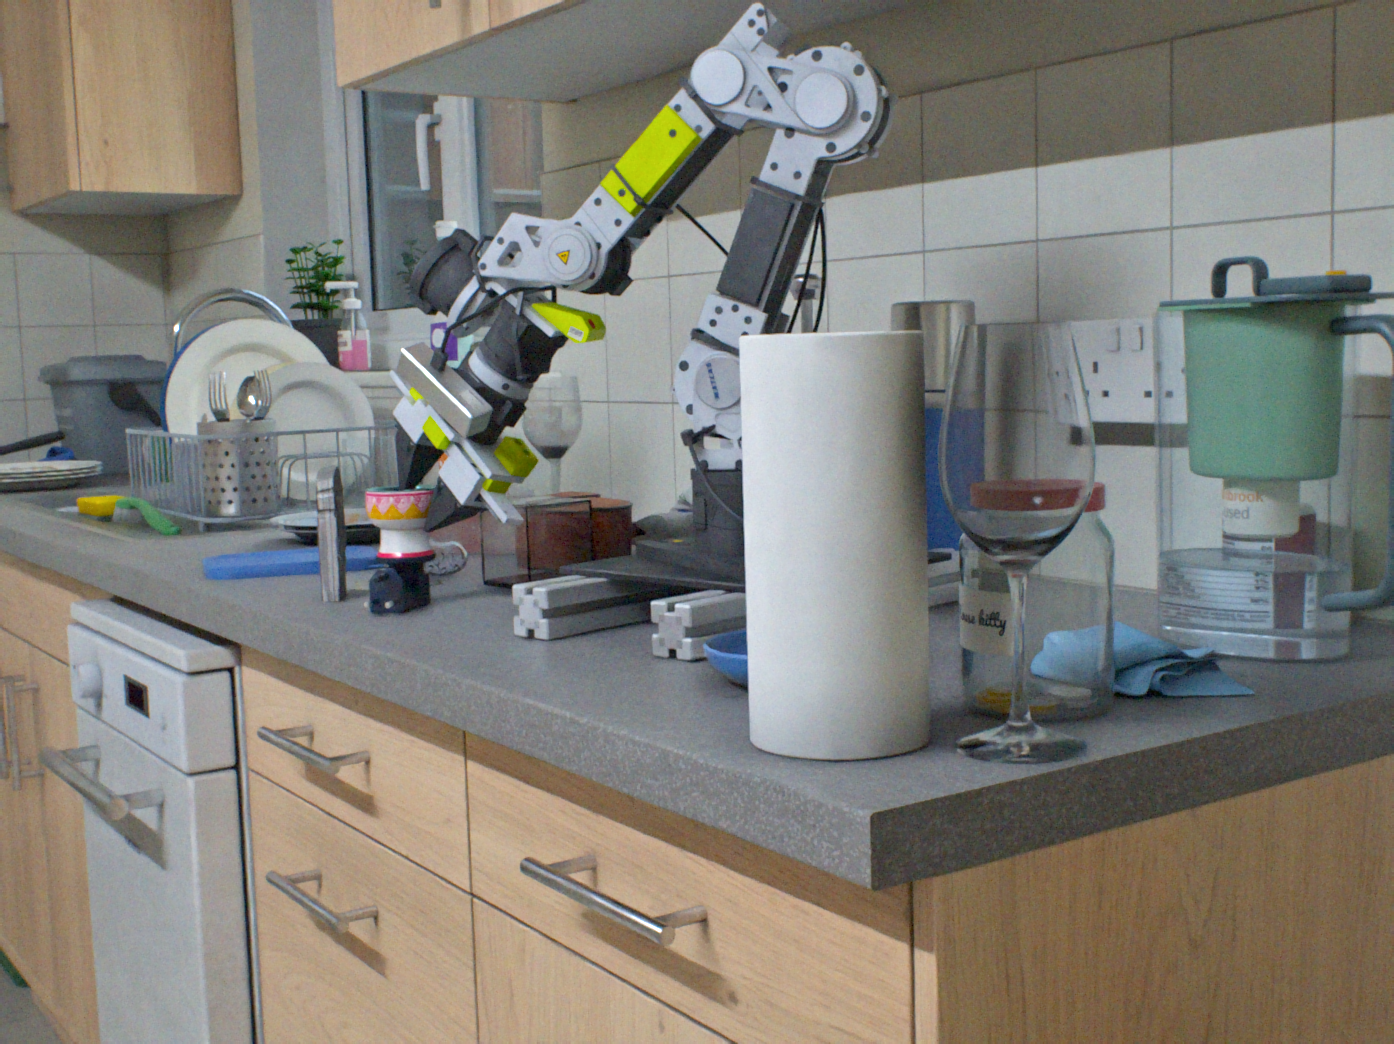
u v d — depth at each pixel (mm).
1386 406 1223
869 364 859
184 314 2690
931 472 1459
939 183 1597
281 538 2066
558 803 1122
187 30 3139
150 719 1718
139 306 3611
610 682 1108
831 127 1263
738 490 1303
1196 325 1134
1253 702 990
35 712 2456
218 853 1660
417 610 1447
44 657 2375
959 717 974
